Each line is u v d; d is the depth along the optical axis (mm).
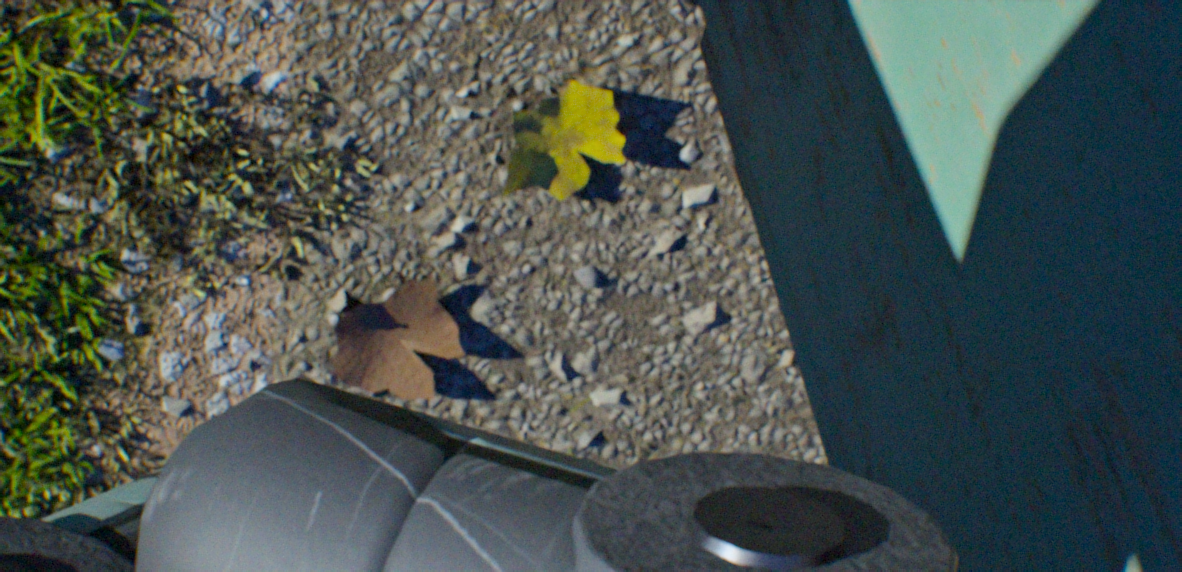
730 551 86
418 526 90
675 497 91
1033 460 730
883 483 865
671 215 1391
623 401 1488
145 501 110
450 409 1474
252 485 93
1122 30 689
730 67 1126
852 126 936
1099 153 699
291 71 1284
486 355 1447
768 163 1049
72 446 1440
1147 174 665
